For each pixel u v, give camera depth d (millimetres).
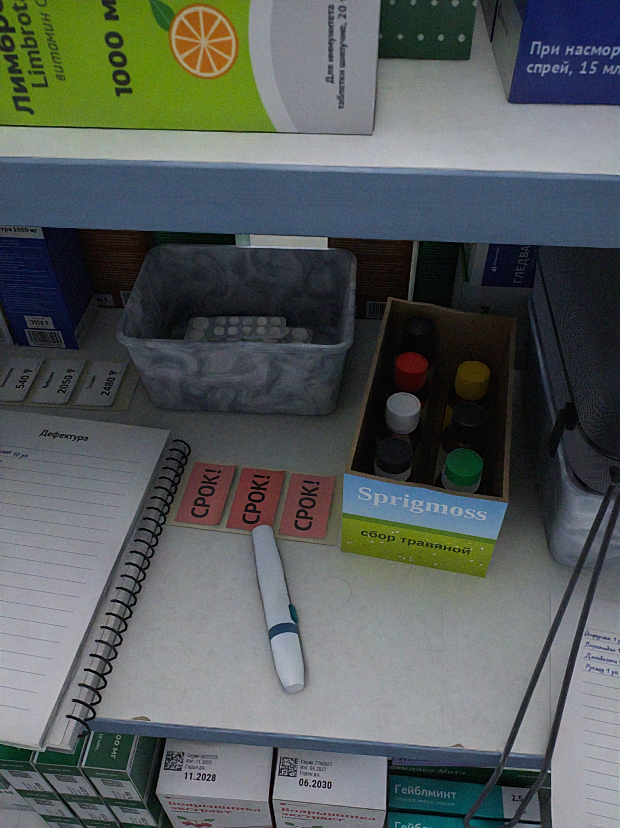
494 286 497
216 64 143
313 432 512
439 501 386
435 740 362
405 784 570
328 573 431
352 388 543
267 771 509
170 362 485
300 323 585
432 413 517
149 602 419
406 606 415
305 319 582
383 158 144
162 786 503
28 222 156
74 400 537
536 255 452
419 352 481
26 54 145
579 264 398
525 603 415
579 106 161
